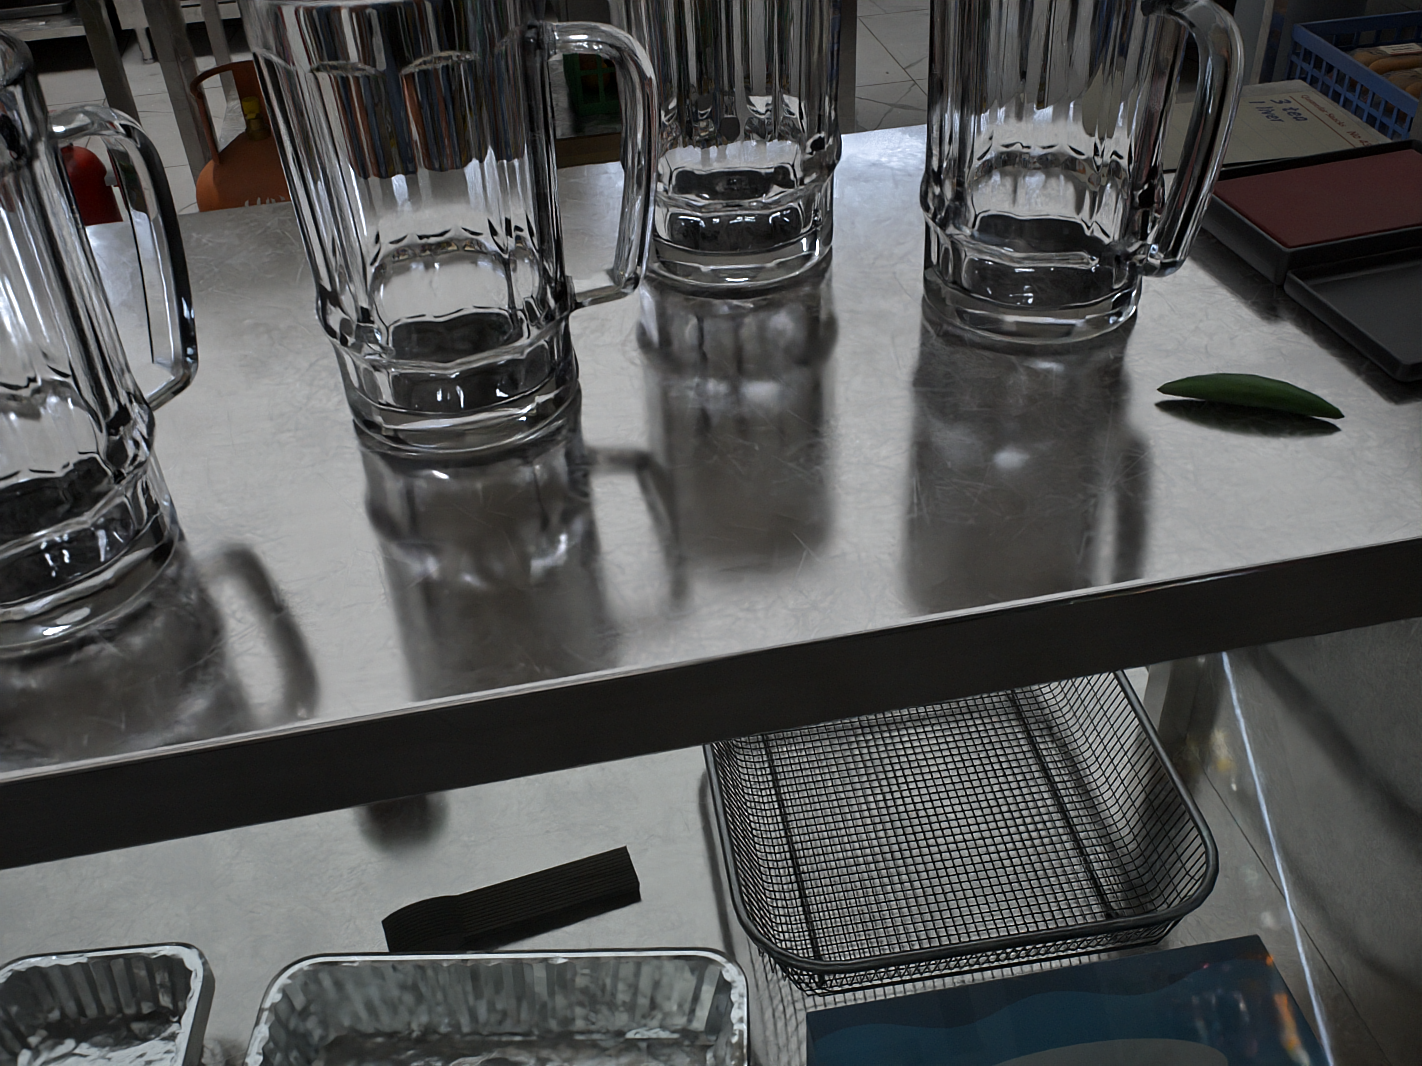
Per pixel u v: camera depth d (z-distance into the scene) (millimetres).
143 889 861
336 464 461
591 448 463
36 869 877
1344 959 767
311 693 376
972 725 926
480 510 438
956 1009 678
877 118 3921
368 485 451
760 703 395
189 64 3058
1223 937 802
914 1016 676
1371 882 728
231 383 504
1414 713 669
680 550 418
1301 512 420
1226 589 405
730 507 434
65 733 368
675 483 445
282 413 487
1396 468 436
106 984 765
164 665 388
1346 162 580
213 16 3486
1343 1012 762
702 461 454
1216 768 882
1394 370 472
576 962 726
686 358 505
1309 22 3300
